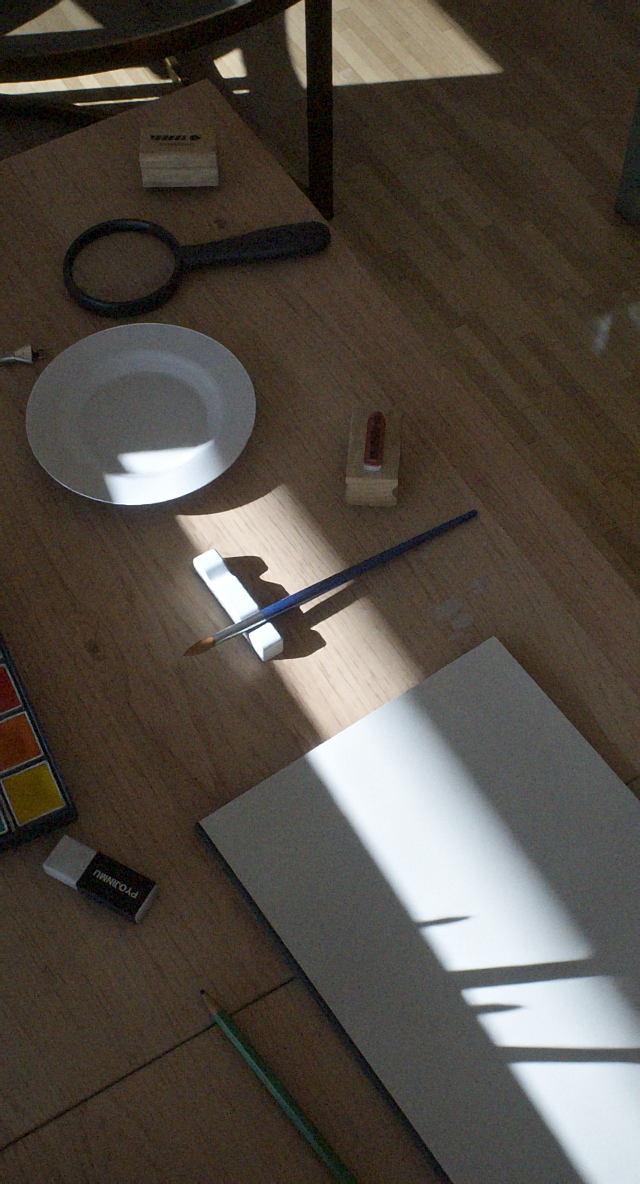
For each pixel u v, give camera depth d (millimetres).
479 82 2315
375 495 971
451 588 949
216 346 1032
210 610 943
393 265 2121
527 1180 759
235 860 848
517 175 2210
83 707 909
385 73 2328
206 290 1081
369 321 1064
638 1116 774
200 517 980
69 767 888
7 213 1123
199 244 1086
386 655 925
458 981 811
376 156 2234
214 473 976
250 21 1790
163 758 891
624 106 2284
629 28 2376
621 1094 780
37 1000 817
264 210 1122
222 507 983
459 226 2159
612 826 857
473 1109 777
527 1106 778
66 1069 798
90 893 836
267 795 869
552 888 838
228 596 932
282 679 917
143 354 1034
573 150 2236
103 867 844
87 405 1020
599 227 2155
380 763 878
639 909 831
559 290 2094
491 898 835
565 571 955
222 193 1131
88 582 955
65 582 955
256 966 826
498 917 830
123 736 899
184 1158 774
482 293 2092
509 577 953
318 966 817
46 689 915
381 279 2108
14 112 2277
